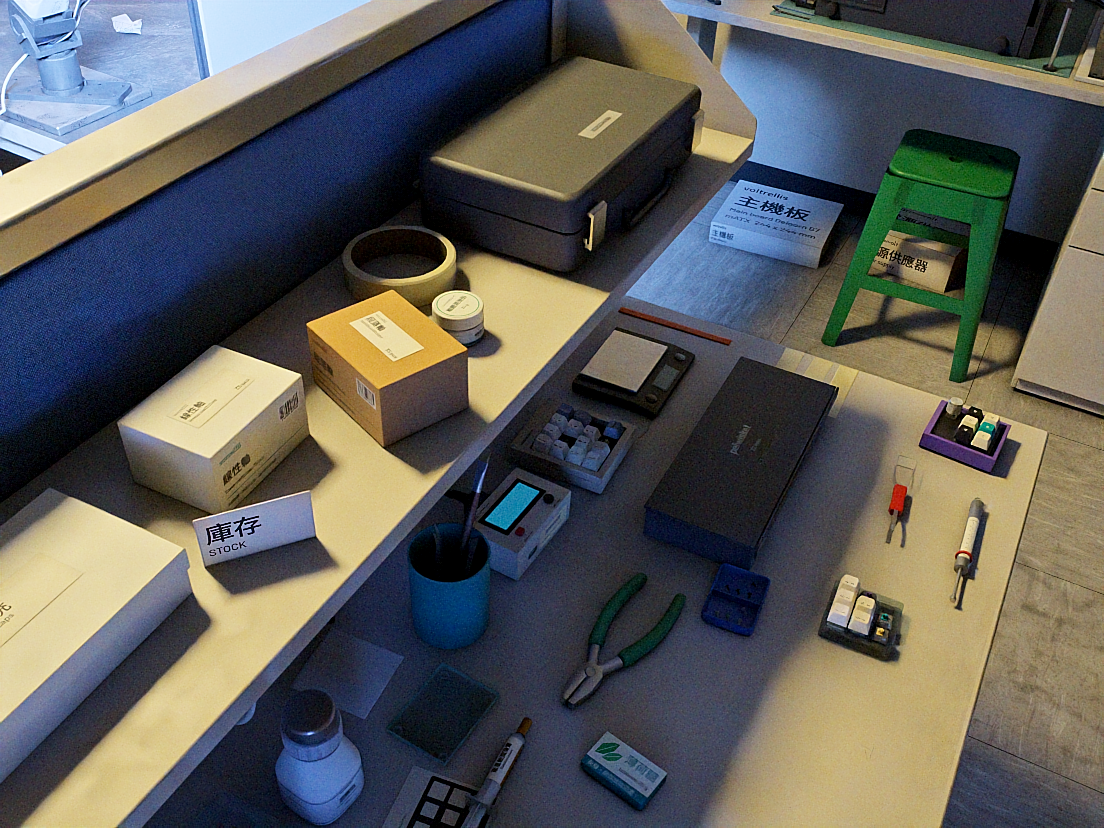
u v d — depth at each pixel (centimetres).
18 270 61.4
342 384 70.6
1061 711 180.2
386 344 69.8
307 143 80.4
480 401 73.7
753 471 108.0
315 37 81.6
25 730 50.6
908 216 289.3
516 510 102.1
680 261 287.5
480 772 85.0
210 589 59.9
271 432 65.9
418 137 93.9
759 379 119.8
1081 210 216.9
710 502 104.2
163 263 71.1
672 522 103.0
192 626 57.8
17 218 59.6
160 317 72.6
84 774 50.8
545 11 106.9
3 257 59.5
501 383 75.3
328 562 61.8
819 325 266.6
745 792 84.6
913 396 125.0
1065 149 273.4
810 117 301.5
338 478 67.2
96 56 187.6
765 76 301.2
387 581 100.0
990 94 274.8
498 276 86.1
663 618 96.2
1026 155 278.9
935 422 118.1
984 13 208.9
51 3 160.5
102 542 57.5
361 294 81.9
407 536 104.5
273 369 67.4
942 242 266.9
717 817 82.8
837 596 96.7
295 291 83.3
